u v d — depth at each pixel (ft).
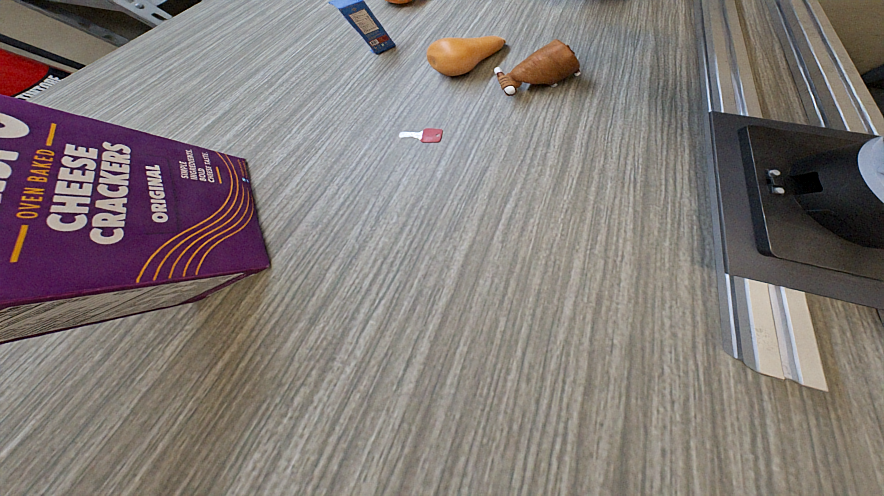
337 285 0.815
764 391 0.657
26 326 0.492
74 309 0.522
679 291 0.780
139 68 1.425
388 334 0.742
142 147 0.750
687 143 1.064
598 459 0.602
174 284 0.636
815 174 0.729
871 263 0.651
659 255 0.836
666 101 1.190
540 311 0.762
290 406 0.666
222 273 0.715
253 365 0.713
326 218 0.934
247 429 0.645
